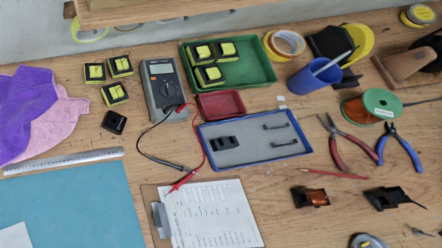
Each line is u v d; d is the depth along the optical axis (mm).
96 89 866
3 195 765
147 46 912
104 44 894
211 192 754
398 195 713
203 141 790
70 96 860
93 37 772
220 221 731
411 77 839
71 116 806
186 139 807
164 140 807
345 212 737
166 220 725
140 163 787
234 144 771
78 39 760
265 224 730
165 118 751
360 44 787
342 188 756
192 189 758
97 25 520
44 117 805
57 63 899
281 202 747
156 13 516
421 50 779
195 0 524
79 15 521
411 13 896
